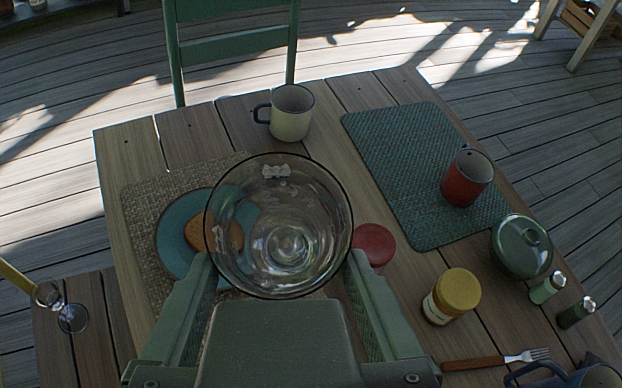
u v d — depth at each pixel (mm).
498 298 675
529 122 2165
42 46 2045
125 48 2088
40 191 1502
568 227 1749
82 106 1800
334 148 830
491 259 688
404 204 765
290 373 71
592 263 1642
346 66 2200
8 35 2090
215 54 1116
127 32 2179
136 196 700
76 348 786
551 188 1882
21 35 2097
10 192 1475
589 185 1943
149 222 674
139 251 641
